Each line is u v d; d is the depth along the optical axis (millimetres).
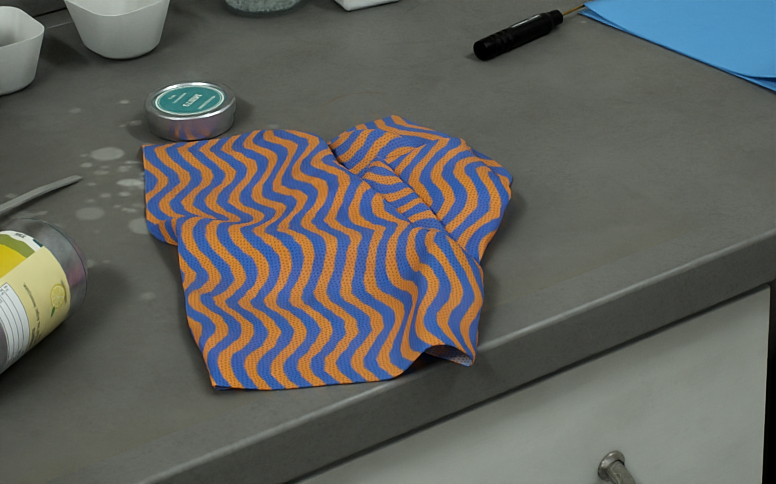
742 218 1299
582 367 1261
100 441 1110
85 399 1148
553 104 1464
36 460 1096
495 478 1252
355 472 1186
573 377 1259
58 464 1092
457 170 1323
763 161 1368
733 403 1353
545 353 1206
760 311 1336
